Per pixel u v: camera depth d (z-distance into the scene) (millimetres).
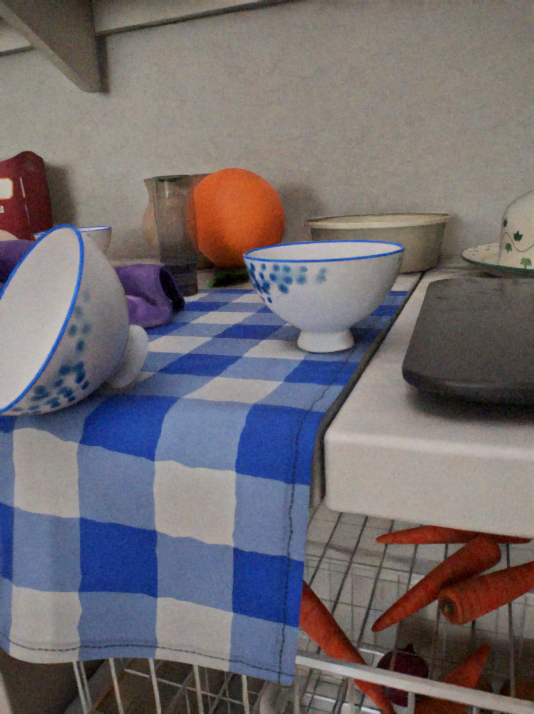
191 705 679
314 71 646
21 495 247
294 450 215
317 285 270
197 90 700
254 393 252
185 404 240
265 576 234
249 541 230
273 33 649
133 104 735
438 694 279
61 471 240
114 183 778
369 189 663
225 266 570
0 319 269
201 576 243
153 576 249
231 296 478
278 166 692
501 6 564
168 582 248
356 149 655
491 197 620
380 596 822
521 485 192
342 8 616
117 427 237
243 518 228
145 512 238
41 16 615
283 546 227
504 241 493
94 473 238
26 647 247
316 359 296
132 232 791
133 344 259
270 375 276
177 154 734
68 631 248
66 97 766
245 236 527
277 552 228
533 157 594
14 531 251
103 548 247
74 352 212
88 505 242
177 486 230
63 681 457
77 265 266
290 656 243
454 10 579
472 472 196
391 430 210
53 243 258
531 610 745
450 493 202
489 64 583
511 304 316
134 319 402
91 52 697
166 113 723
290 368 284
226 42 670
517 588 525
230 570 238
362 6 609
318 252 345
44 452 240
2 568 261
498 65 580
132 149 754
